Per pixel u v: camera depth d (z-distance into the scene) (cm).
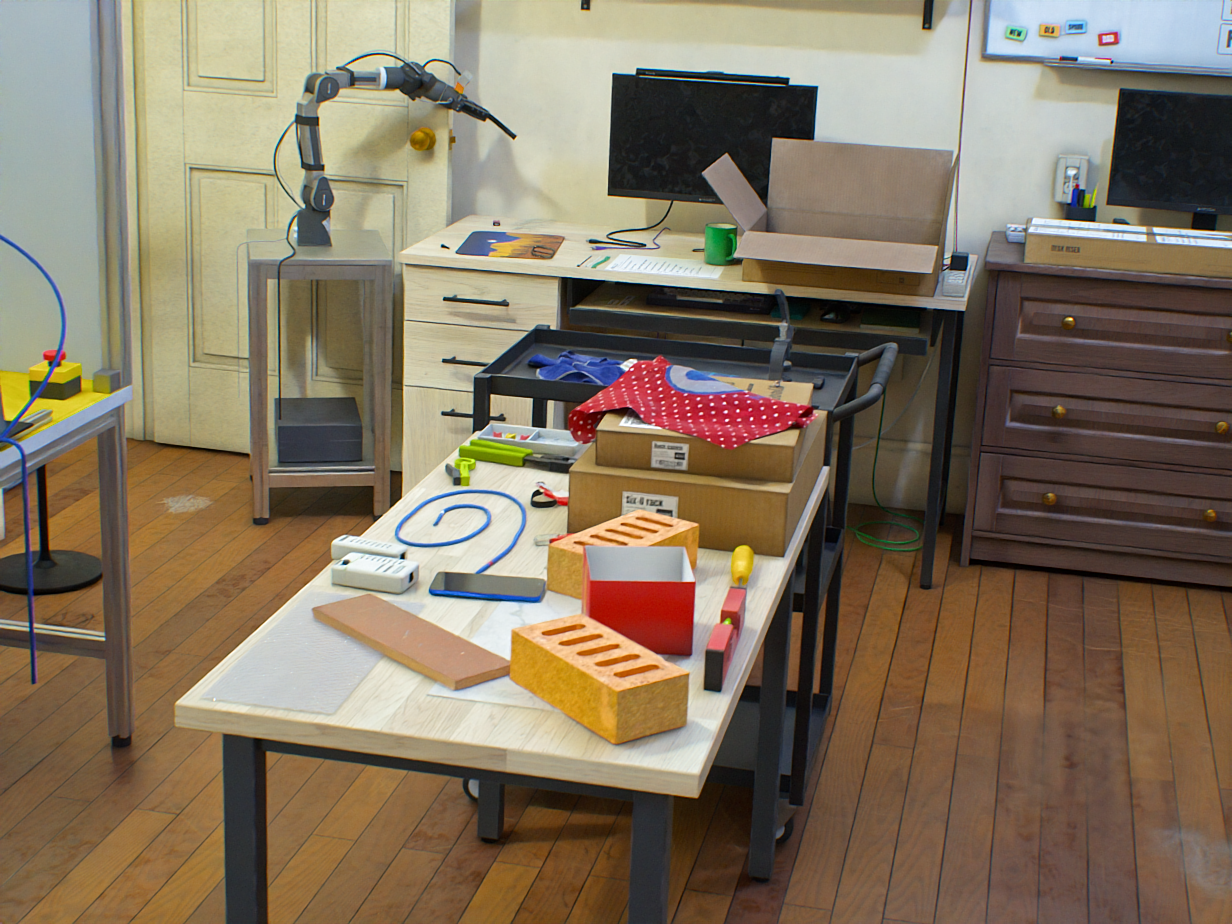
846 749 396.2
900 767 389.1
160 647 432.3
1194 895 344.1
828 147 497.7
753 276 473.1
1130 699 426.9
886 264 451.0
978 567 506.0
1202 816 373.9
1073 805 376.1
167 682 414.1
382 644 240.2
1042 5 507.2
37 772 371.2
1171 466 487.3
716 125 513.0
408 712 224.7
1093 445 489.9
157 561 484.8
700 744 219.7
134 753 380.8
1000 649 451.9
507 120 547.6
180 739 387.7
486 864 344.2
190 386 571.5
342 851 346.5
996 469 497.0
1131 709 421.7
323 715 223.0
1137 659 449.5
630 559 253.8
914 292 465.7
